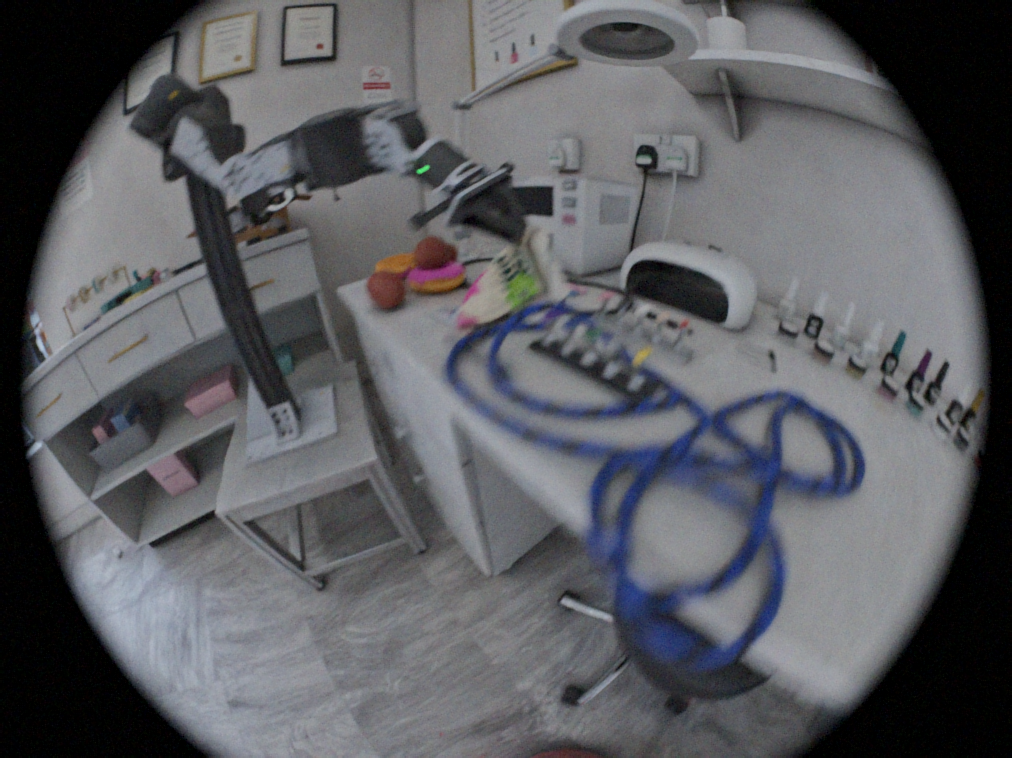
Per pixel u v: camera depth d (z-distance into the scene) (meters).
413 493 1.014
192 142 0.174
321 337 1.218
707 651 0.078
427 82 0.939
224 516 0.417
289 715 0.326
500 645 0.591
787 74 0.165
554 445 0.196
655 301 0.429
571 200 0.475
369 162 0.293
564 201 0.487
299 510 0.794
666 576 0.126
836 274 0.331
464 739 0.369
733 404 0.208
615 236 0.557
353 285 0.582
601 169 0.644
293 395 0.642
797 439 0.183
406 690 0.470
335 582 0.709
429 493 0.764
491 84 0.387
